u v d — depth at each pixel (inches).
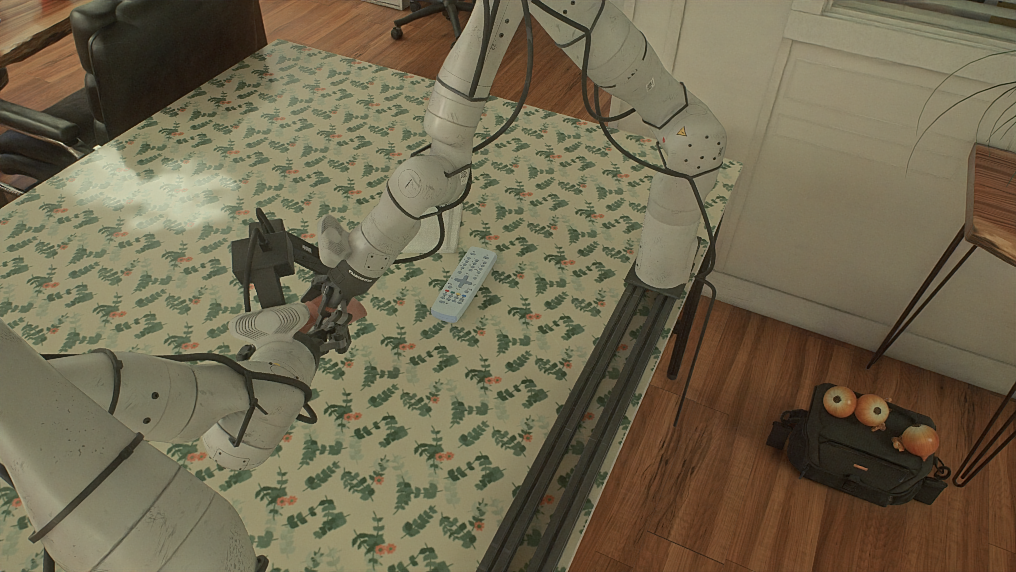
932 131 71.21
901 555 70.40
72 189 60.12
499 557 37.30
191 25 71.69
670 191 46.03
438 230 57.52
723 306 94.27
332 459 42.50
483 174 63.47
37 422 17.96
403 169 38.09
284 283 52.93
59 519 17.82
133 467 18.95
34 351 19.47
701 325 91.70
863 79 71.05
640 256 51.44
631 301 51.02
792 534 71.63
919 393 84.92
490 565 37.19
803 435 73.65
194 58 74.33
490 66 36.37
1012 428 81.71
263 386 26.92
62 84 129.35
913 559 70.14
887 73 69.77
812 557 69.97
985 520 73.37
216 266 54.00
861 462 70.29
